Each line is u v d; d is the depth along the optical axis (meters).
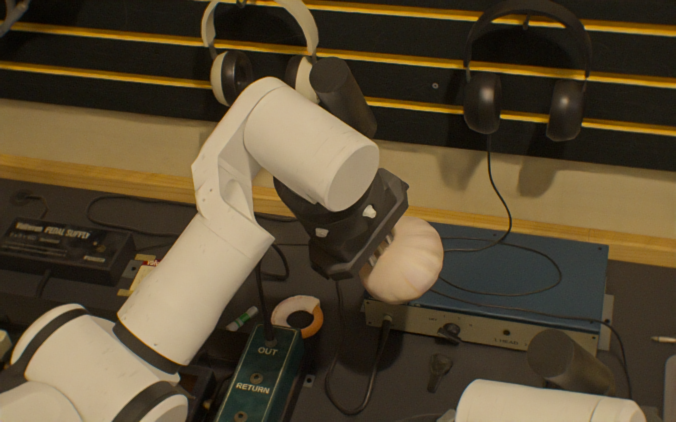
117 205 1.630
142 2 1.371
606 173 1.376
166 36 1.420
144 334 0.769
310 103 0.799
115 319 1.400
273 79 0.818
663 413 1.240
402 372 1.328
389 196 0.936
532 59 1.257
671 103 1.245
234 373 1.253
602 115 1.287
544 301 1.300
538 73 1.273
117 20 1.407
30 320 1.414
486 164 1.426
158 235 1.561
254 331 1.300
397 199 0.958
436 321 1.333
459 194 1.481
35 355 0.751
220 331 1.366
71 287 1.502
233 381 1.243
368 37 1.305
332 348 1.369
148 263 1.524
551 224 1.463
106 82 1.499
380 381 1.320
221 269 0.777
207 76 1.433
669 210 1.390
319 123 0.776
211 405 1.243
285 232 1.547
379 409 1.288
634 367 1.299
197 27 1.375
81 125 1.610
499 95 1.257
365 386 1.317
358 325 1.395
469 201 1.486
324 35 1.323
